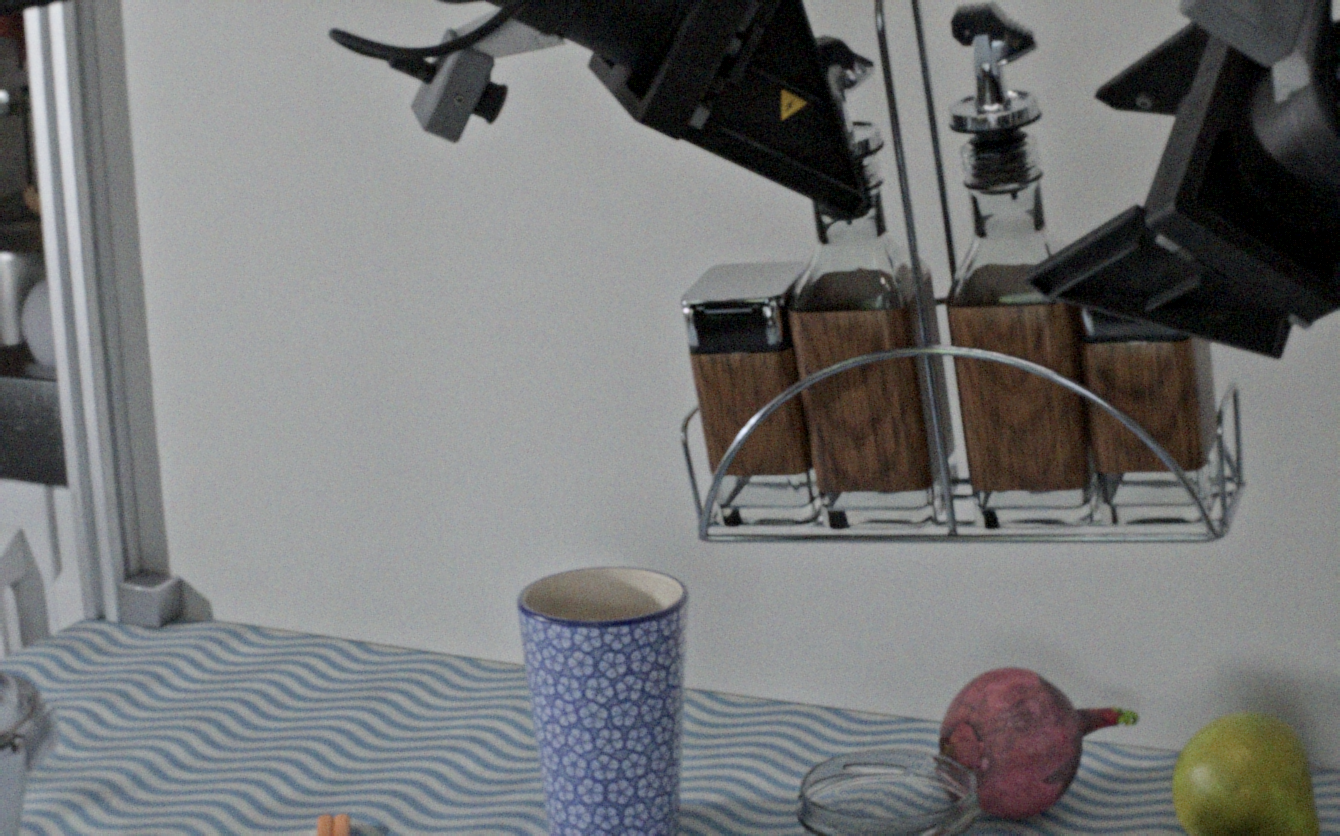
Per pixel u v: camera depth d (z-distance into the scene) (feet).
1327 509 4.033
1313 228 2.714
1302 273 2.693
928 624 4.402
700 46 3.032
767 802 4.134
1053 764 3.922
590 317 4.550
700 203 4.399
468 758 4.363
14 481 5.589
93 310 4.951
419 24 4.559
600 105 4.438
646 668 3.840
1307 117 2.573
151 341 5.006
